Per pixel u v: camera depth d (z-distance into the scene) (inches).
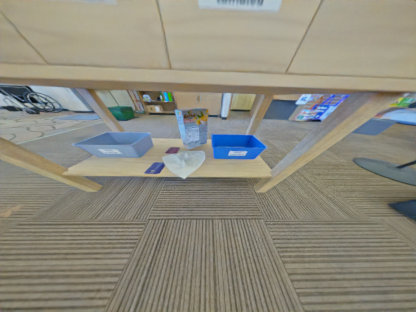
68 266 13.44
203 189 25.05
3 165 30.85
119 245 15.43
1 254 14.24
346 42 4.87
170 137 54.68
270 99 22.74
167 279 12.72
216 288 12.23
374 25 4.47
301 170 32.74
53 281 12.35
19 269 13.10
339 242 16.50
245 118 108.53
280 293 12.04
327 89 6.80
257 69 5.65
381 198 24.18
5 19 4.31
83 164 20.25
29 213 19.07
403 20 4.37
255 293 11.99
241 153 21.27
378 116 113.21
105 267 13.45
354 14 4.25
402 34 4.68
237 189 25.34
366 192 25.63
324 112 91.77
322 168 34.00
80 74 5.78
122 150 20.29
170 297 11.60
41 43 4.84
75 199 21.79
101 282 12.38
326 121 10.51
